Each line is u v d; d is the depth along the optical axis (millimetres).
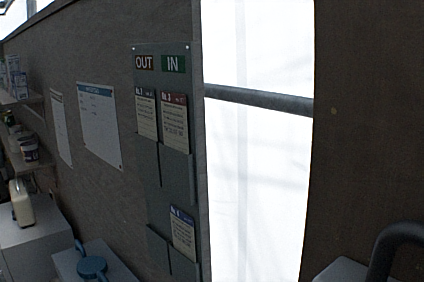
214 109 1121
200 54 500
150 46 575
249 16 908
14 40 2049
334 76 363
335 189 393
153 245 723
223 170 1152
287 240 977
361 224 371
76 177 1215
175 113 545
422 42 273
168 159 581
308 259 449
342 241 397
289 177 923
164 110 571
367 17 313
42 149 1706
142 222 785
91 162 1009
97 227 1138
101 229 1101
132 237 868
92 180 1044
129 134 731
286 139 904
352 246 386
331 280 350
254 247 1106
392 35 297
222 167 1152
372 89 329
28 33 1546
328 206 406
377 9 302
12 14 3101
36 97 1408
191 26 481
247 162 1049
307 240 445
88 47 837
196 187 553
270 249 1045
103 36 744
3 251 1153
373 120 336
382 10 298
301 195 901
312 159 413
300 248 942
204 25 1066
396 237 282
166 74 552
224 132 1106
